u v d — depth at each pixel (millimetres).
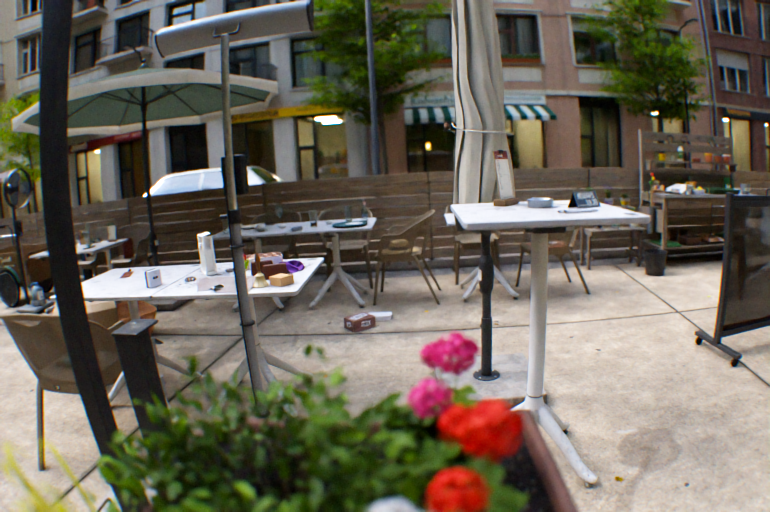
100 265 5174
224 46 1498
